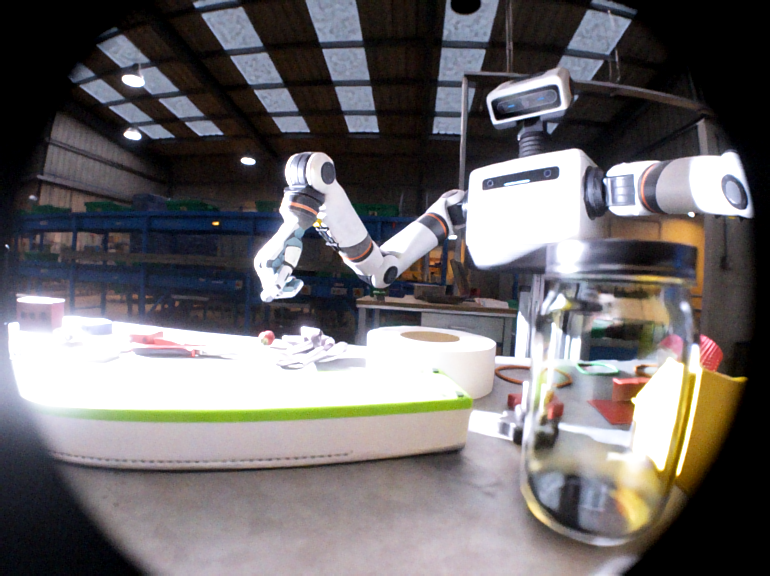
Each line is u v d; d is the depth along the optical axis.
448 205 0.915
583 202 0.650
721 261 2.245
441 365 0.331
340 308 4.699
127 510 0.139
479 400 0.341
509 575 0.123
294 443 0.194
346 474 0.198
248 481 0.182
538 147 0.767
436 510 0.168
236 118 9.483
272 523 0.150
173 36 6.414
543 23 5.997
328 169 0.534
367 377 0.244
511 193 0.756
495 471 0.208
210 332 4.559
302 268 3.825
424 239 0.840
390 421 0.209
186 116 10.276
